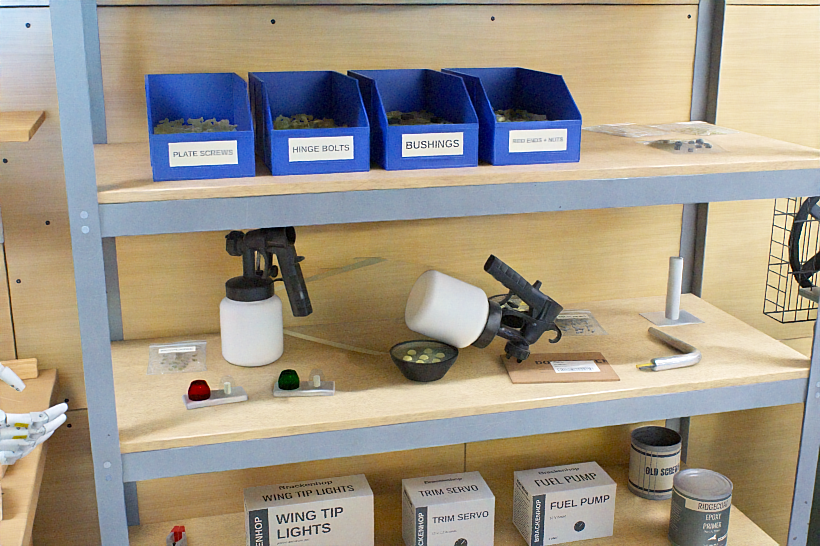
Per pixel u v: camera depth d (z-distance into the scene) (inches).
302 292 63.75
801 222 73.39
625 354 67.54
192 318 71.29
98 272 51.10
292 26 67.53
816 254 75.11
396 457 78.64
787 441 88.48
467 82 61.21
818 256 75.08
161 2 64.94
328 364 65.69
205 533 73.19
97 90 65.26
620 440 83.75
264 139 57.28
